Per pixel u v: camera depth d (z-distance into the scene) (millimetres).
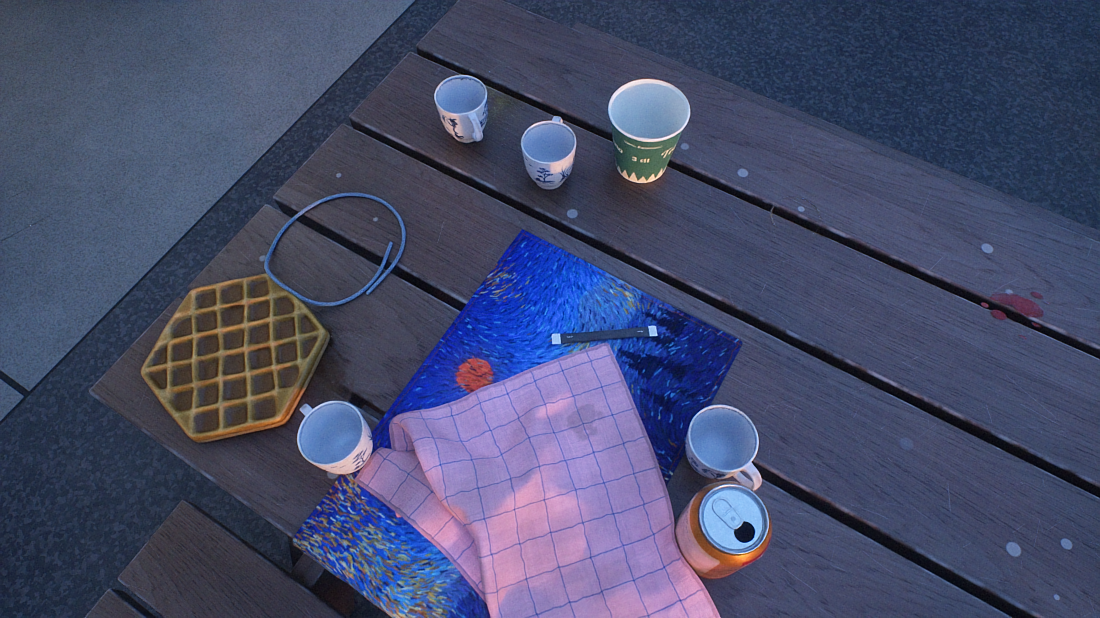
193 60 1959
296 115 1854
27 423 1486
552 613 616
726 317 747
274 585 915
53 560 1357
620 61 922
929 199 807
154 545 943
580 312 755
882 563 631
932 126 1771
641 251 788
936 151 1735
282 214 828
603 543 637
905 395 711
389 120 888
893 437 683
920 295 752
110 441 1462
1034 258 768
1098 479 659
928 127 1770
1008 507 650
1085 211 1641
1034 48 1880
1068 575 622
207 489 1410
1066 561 627
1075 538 636
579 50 933
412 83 916
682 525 581
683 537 581
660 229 801
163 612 904
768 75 1866
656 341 736
